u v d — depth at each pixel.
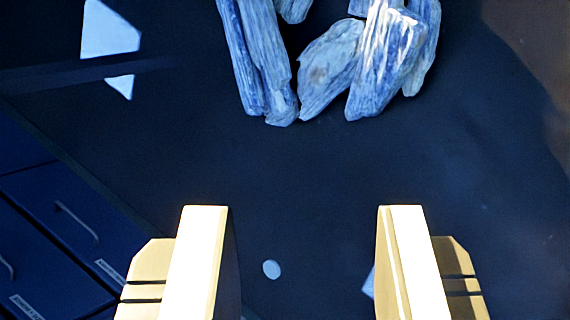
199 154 0.332
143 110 0.339
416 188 0.275
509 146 0.246
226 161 0.325
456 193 0.266
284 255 0.333
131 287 0.091
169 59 0.314
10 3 0.355
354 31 0.238
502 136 0.245
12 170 1.789
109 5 0.318
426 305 0.087
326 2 0.258
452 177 0.264
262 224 0.331
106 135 0.363
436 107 0.254
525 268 0.265
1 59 0.381
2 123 1.893
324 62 0.249
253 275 0.352
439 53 0.244
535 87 0.231
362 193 0.290
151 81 0.327
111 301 1.636
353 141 0.281
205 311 0.082
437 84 0.249
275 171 0.311
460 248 0.104
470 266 0.100
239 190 0.329
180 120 0.328
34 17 0.350
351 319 0.329
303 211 0.313
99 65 0.341
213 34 0.294
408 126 0.264
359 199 0.293
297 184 0.308
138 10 0.310
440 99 0.252
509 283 0.272
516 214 0.257
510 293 0.274
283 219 0.322
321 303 0.335
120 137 0.358
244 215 0.335
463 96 0.246
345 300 0.325
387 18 0.218
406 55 0.222
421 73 0.234
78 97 0.361
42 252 1.643
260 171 0.316
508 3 0.223
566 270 0.256
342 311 0.330
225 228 0.097
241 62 0.258
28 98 0.384
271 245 0.335
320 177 0.299
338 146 0.286
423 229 0.100
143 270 0.094
